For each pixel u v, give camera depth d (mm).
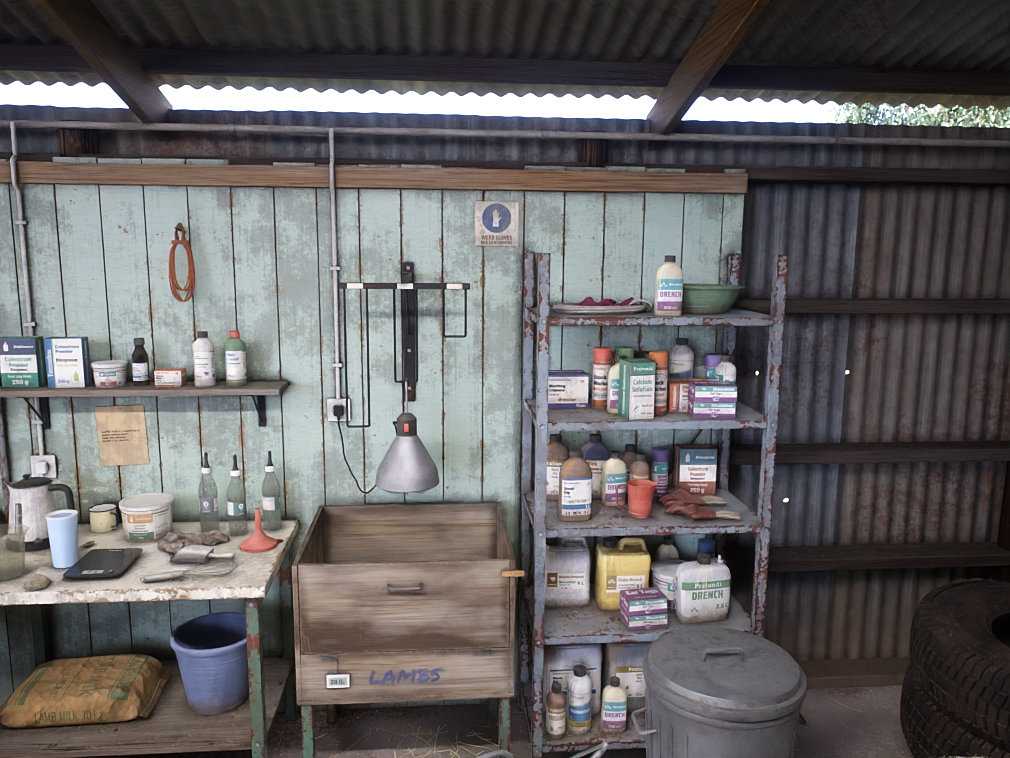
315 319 2868
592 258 2918
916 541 3406
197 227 2783
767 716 2126
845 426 3307
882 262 3211
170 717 2638
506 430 2994
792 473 3318
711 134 2905
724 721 2134
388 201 2824
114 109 2867
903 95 3107
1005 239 3242
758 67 2806
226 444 2914
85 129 2766
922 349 3287
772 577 3385
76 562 2511
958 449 3197
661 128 2876
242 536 2797
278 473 2948
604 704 2790
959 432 3349
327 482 2969
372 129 2794
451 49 2717
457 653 2483
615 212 2897
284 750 2884
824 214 3141
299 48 2690
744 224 3122
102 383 2704
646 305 2962
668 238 2928
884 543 3394
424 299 2890
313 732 2504
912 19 2536
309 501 2975
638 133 2877
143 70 2640
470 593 2454
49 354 2682
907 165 3155
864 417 3312
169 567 2523
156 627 3004
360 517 2957
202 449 2910
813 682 3304
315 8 2422
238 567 2527
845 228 3171
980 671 2520
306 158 2800
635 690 2894
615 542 2871
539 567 2619
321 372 2908
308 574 2401
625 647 2868
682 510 2721
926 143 2969
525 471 2983
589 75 2761
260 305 2844
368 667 2465
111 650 3004
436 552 3004
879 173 2981
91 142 2789
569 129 3019
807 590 3405
